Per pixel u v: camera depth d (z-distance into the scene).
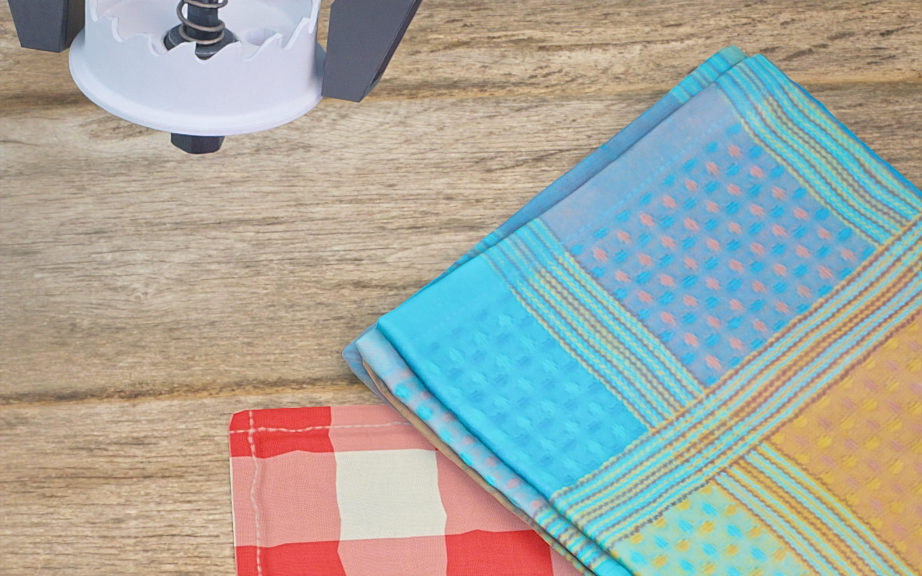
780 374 0.716
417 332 0.707
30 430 0.708
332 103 0.772
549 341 0.715
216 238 0.745
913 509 0.700
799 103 0.757
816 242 0.739
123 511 0.698
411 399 0.704
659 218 0.738
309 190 0.755
